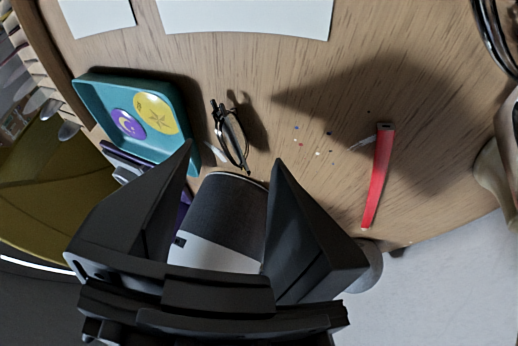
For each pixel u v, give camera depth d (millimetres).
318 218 79
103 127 214
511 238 79
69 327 1815
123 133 245
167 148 234
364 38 72
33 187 379
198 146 212
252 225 211
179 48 111
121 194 58
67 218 519
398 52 70
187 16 89
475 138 77
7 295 1123
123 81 134
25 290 1658
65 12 90
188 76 131
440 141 95
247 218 210
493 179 72
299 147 157
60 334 1477
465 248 145
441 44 54
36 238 379
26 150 545
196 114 166
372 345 221
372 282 235
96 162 640
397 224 206
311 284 64
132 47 118
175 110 138
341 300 53
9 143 1662
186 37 103
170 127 181
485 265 103
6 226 271
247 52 102
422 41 59
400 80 80
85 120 221
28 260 2142
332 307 51
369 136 120
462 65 54
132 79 136
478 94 58
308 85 108
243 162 163
